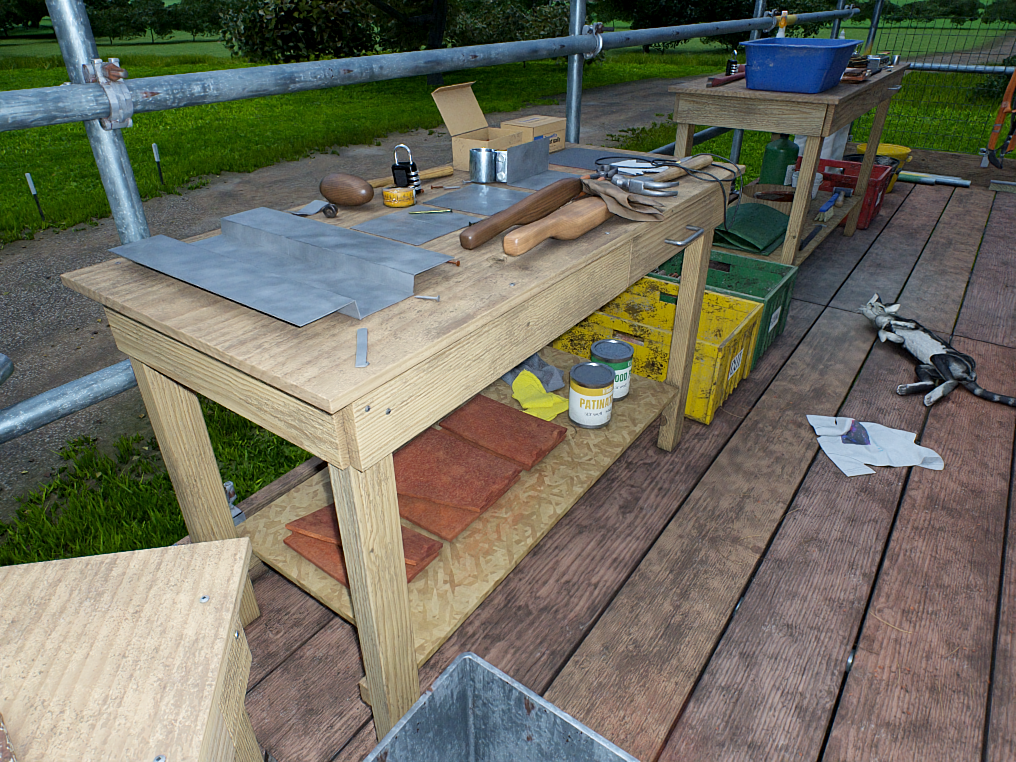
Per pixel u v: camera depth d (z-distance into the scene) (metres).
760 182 3.547
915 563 1.533
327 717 1.216
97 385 1.074
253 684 1.278
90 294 0.933
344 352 0.757
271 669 1.307
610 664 1.308
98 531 5.062
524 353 0.995
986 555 1.554
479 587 1.197
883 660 1.312
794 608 1.424
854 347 2.461
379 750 0.861
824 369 2.320
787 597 1.450
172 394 1.090
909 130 19.685
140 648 0.532
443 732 0.994
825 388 2.209
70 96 0.923
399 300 0.879
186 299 0.891
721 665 1.305
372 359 0.742
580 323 2.146
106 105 0.960
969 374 2.162
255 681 1.282
